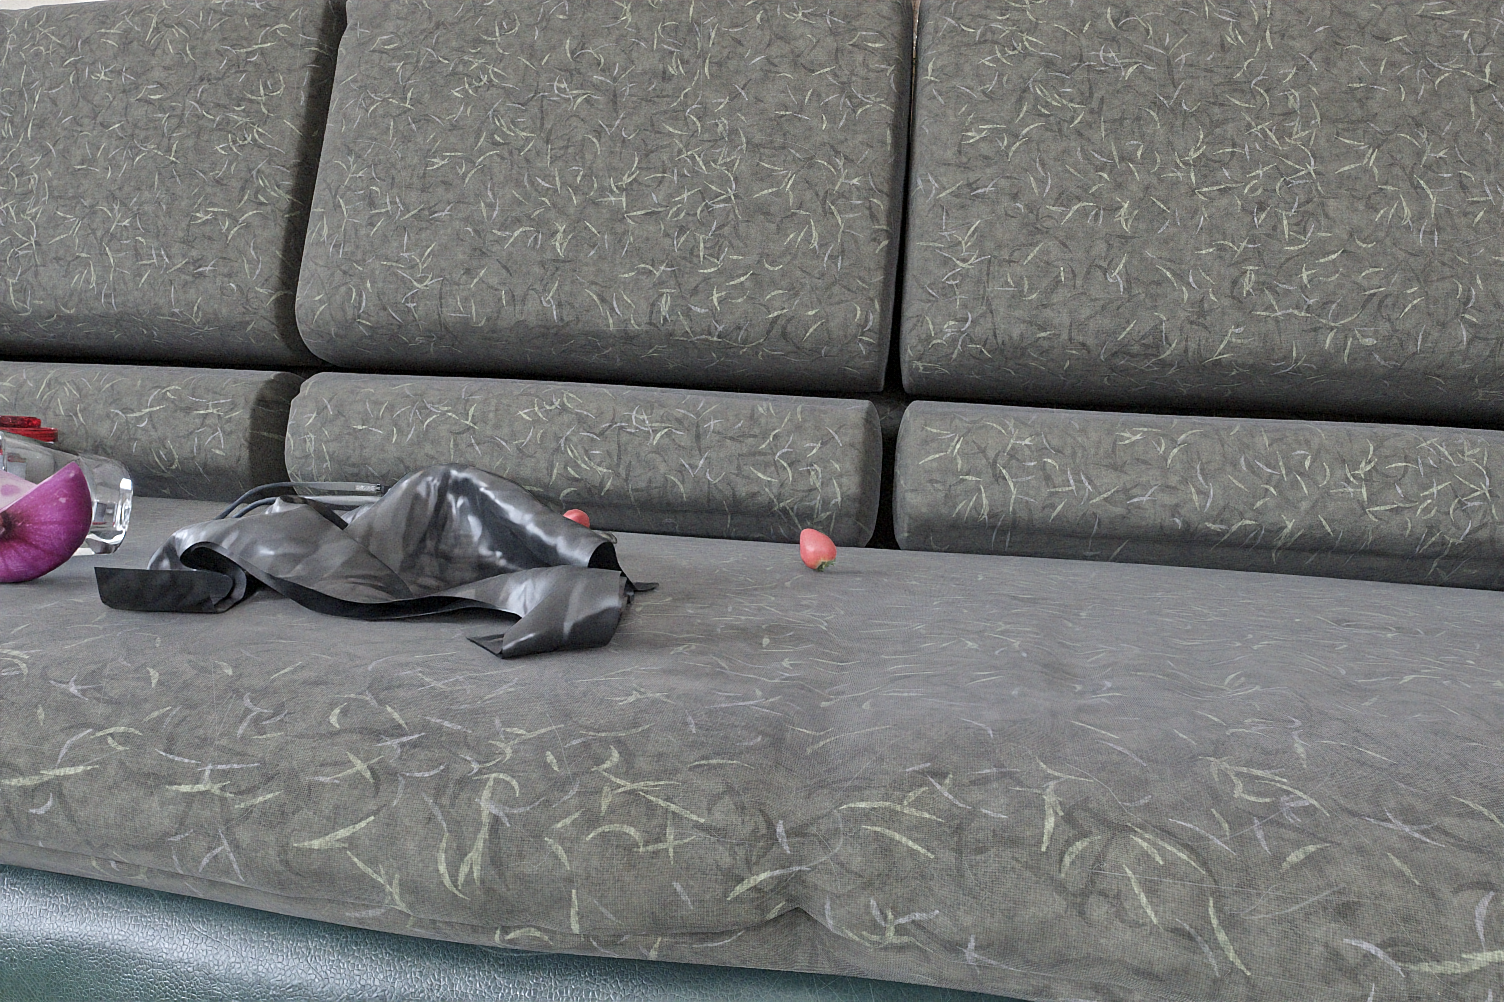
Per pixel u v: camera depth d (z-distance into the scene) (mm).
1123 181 871
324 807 346
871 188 912
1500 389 838
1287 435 832
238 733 366
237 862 347
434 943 369
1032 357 885
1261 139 859
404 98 978
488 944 352
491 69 964
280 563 493
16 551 489
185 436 968
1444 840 308
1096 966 314
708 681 406
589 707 373
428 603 492
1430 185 832
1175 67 878
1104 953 311
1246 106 865
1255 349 844
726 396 940
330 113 1005
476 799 341
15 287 1017
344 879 344
